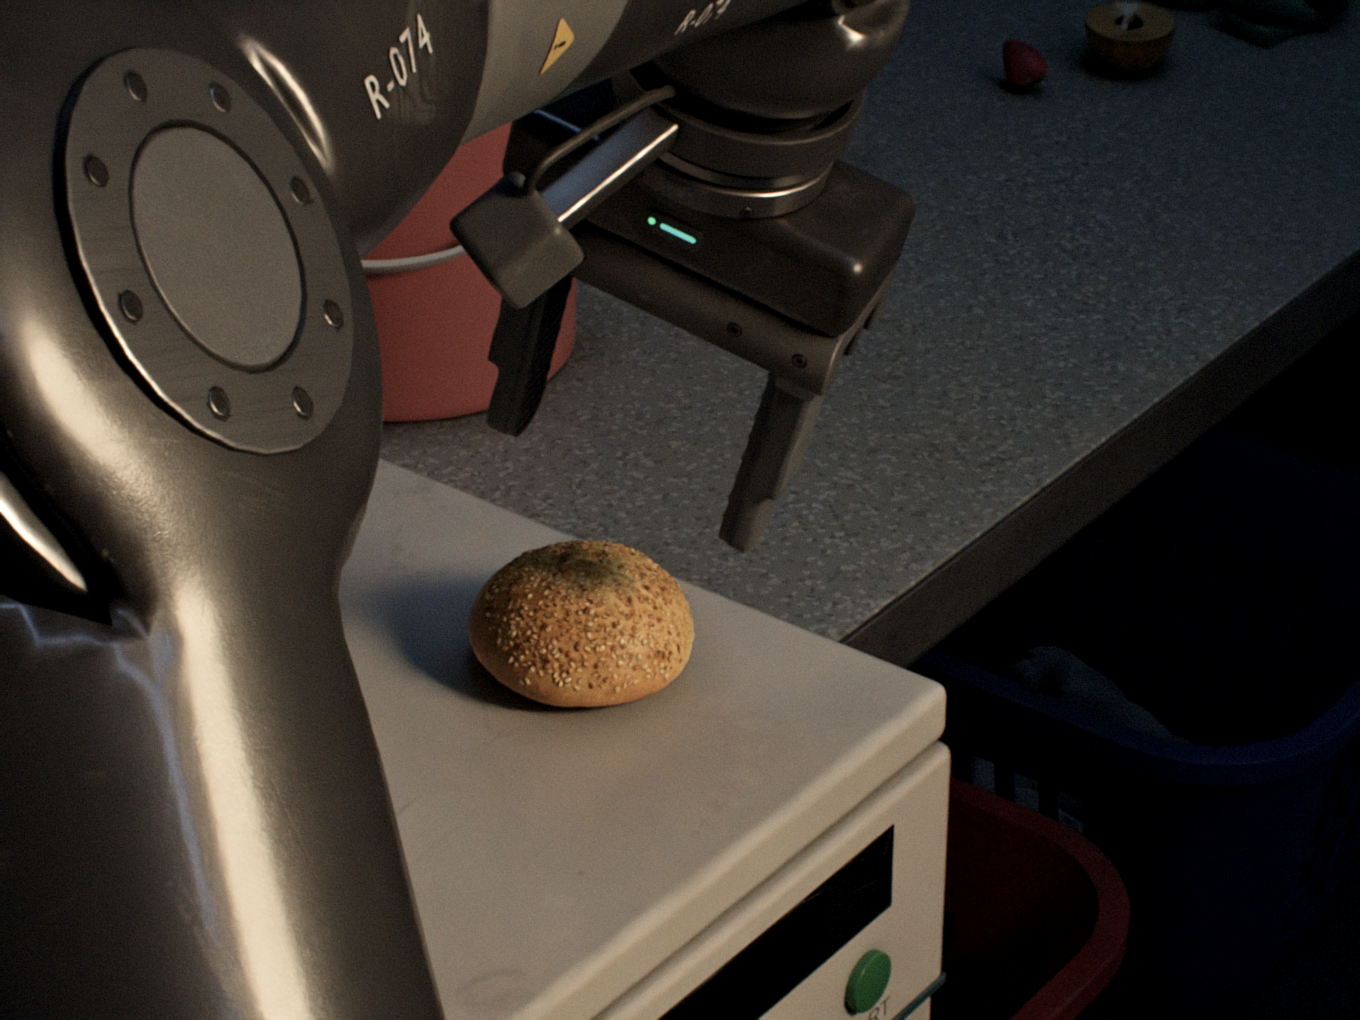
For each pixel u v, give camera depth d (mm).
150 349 373
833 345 823
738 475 885
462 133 508
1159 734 2166
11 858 359
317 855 379
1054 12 1710
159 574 371
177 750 368
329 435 406
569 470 1249
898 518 1209
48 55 378
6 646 363
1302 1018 1964
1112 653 2220
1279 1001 1981
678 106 798
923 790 965
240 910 367
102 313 368
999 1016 1762
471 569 1028
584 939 849
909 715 948
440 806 907
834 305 814
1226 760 1766
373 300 1251
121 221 375
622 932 852
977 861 1742
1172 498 2148
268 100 421
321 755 385
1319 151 1530
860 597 1157
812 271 810
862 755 930
